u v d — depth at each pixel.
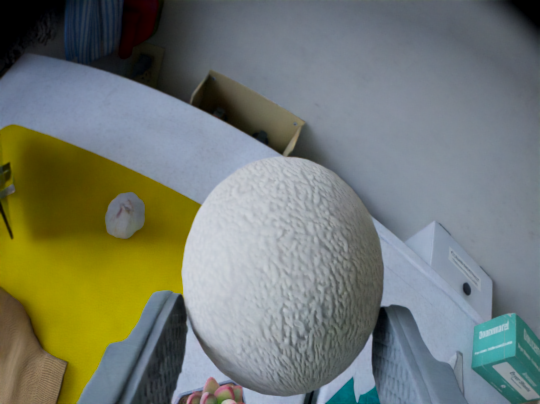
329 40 0.435
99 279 0.403
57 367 0.368
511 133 0.434
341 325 0.110
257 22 0.433
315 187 0.103
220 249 0.104
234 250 0.102
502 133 0.445
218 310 0.109
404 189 0.662
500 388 0.673
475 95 0.413
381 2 0.342
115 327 0.408
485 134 0.466
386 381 0.121
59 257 0.383
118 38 0.429
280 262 0.100
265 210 0.100
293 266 0.100
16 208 0.359
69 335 0.384
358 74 0.476
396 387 0.110
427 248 0.688
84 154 0.402
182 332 0.134
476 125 0.461
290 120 0.607
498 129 0.443
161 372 0.111
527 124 0.400
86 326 0.393
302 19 0.411
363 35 0.407
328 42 0.439
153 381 0.102
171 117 0.463
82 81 0.406
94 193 0.406
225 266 0.104
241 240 0.101
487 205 0.593
